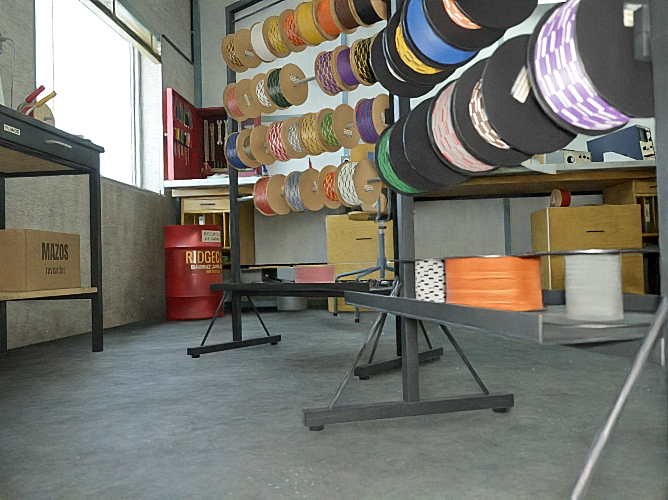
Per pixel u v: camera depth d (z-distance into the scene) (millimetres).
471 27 829
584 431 983
